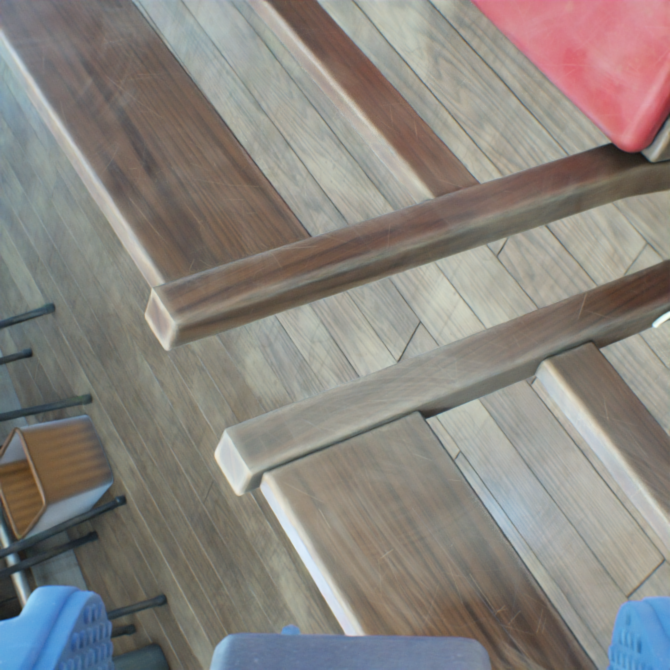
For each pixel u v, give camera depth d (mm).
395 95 856
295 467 647
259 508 2315
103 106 786
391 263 749
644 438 715
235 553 2442
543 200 799
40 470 2799
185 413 2493
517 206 789
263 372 2188
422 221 762
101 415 2876
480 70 1553
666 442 716
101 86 799
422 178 800
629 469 698
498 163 1562
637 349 1434
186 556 2645
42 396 3189
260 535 2335
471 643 131
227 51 2052
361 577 614
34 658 179
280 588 2314
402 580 618
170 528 2684
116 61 819
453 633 606
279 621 2347
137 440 2730
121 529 2928
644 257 1395
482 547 642
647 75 796
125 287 2604
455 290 1690
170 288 684
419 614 608
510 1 883
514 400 1637
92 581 3179
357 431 667
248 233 734
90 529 3107
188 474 2545
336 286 733
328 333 1982
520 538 1689
